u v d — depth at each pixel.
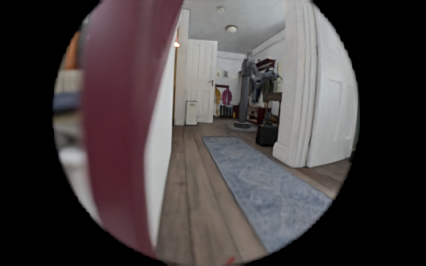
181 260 0.357
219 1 2.293
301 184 0.823
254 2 2.221
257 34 3.419
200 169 1.017
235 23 3.005
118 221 0.178
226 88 5.011
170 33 0.670
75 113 0.253
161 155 0.634
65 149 0.237
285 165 1.137
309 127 1.076
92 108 0.158
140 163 0.205
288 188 0.786
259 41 3.819
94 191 0.168
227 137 2.001
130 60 0.161
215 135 2.101
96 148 0.164
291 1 1.089
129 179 0.176
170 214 0.570
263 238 0.450
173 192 0.730
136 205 0.183
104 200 0.172
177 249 0.402
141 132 0.208
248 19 2.790
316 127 1.040
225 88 5.004
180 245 0.421
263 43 3.838
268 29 3.101
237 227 0.516
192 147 1.497
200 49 3.133
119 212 0.177
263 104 3.787
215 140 1.804
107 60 0.156
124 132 0.169
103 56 0.154
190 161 1.144
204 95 3.248
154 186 0.452
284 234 0.455
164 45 0.539
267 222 0.533
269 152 1.462
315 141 1.053
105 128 0.164
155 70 0.392
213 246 0.425
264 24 2.908
